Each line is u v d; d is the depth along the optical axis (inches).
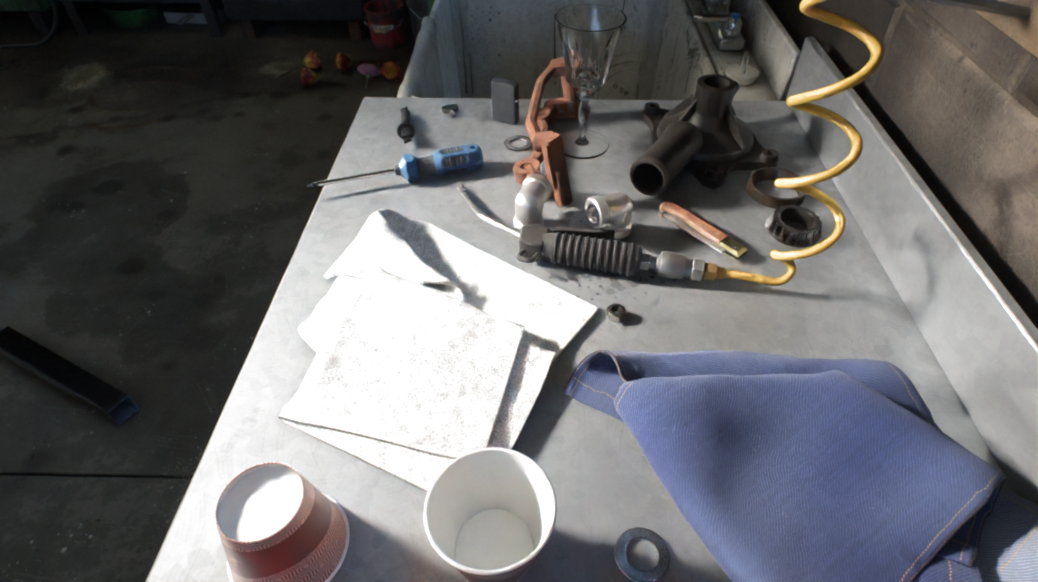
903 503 16.22
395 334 20.33
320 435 18.72
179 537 16.67
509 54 55.07
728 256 24.77
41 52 122.38
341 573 15.96
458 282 23.46
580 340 21.61
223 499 14.89
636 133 31.64
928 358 20.98
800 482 16.85
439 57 46.25
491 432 18.36
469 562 15.85
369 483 17.76
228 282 74.95
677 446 17.13
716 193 27.85
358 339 20.24
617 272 23.69
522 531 16.42
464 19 53.12
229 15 122.90
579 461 18.23
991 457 18.29
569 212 26.90
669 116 30.82
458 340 20.25
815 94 17.98
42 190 88.84
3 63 118.82
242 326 69.76
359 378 19.67
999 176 20.15
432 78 42.30
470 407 18.78
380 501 17.37
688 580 15.80
